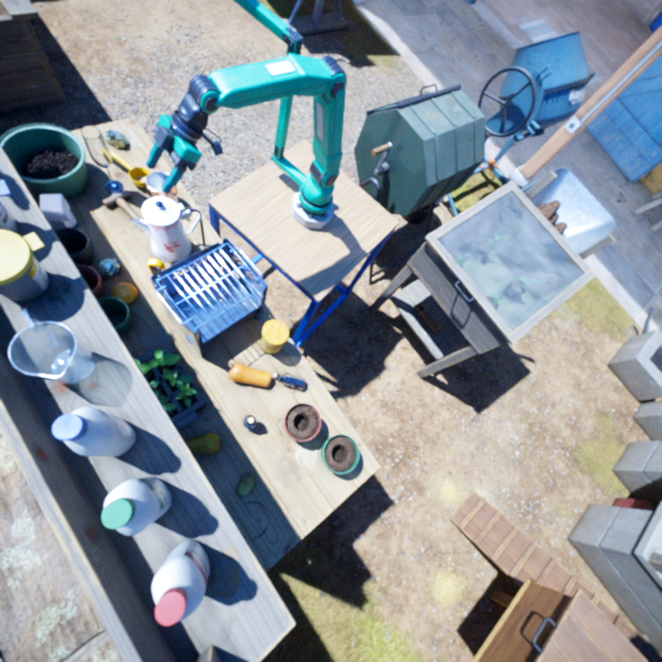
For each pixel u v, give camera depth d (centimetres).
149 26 268.2
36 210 72.1
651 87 331.4
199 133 75.3
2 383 53.7
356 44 331.4
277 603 59.2
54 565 74.7
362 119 295.3
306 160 148.1
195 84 67.8
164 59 260.1
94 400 62.7
